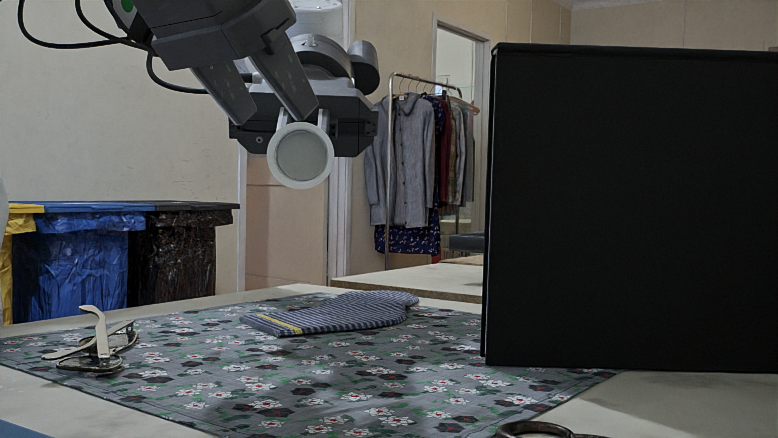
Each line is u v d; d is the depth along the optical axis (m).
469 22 6.020
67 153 3.169
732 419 0.412
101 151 3.303
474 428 0.383
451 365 0.517
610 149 0.507
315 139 0.572
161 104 3.559
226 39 0.478
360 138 0.653
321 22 0.774
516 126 0.505
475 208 6.425
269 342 0.580
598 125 0.506
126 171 3.414
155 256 3.008
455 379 0.480
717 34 7.045
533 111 0.505
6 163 2.955
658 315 0.514
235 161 3.970
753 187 0.511
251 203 5.229
